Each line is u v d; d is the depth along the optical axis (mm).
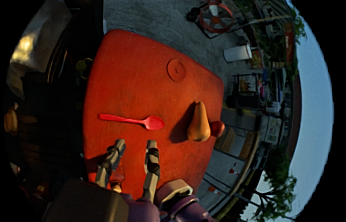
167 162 273
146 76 212
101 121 174
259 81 1602
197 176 373
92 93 158
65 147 449
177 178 308
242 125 3125
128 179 215
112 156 91
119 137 197
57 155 416
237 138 2990
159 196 244
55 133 399
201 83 304
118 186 113
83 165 551
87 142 160
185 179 333
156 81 226
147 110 224
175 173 298
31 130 243
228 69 2103
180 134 283
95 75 155
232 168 3431
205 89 317
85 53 403
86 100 154
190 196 232
